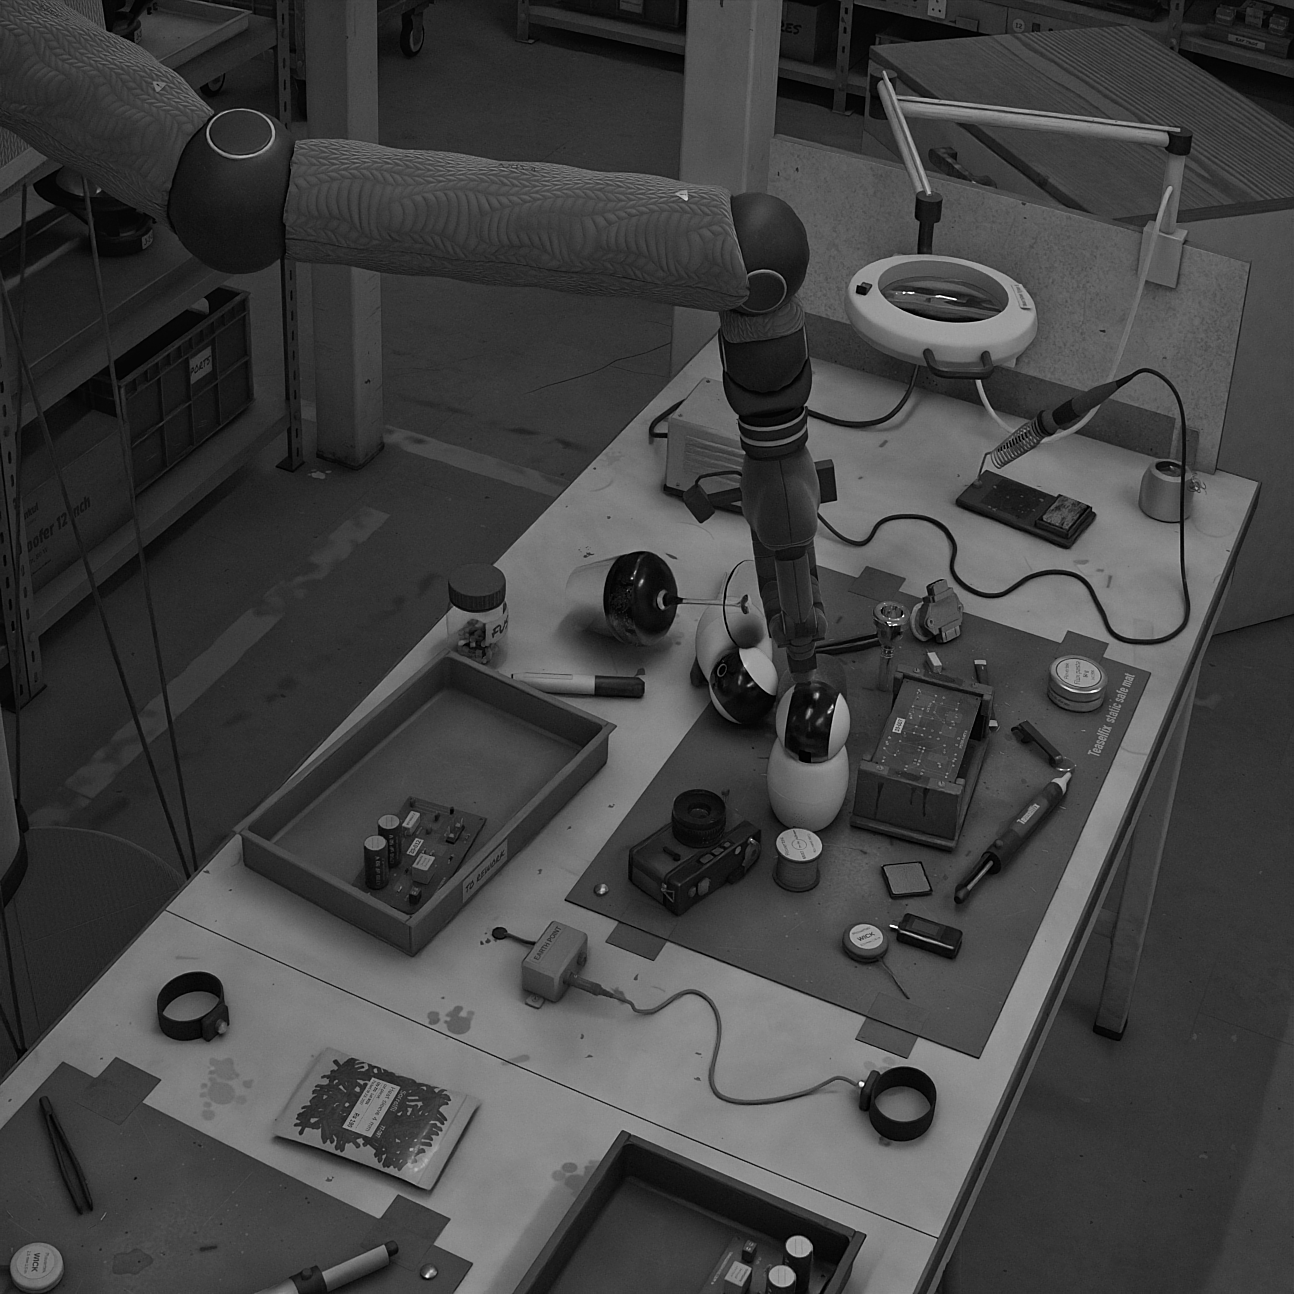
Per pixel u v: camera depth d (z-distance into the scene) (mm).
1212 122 3580
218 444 3896
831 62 5802
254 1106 1663
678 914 1864
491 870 1891
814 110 5735
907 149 2211
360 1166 1619
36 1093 1653
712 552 2348
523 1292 1479
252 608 3694
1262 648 3740
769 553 1876
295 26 5407
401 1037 1734
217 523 3911
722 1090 1704
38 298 3541
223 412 3934
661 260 1647
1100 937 3108
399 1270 1537
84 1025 1721
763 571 1881
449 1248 1559
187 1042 1714
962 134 3525
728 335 1734
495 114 5602
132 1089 1667
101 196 3662
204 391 3838
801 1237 1520
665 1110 1684
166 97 1618
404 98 5676
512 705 2076
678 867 1866
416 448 4160
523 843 1932
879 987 1805
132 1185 1585
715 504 1823
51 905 2777
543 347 4526
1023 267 2540
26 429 3564
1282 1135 2793
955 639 2231
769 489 1786
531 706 2062
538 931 1846
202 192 1591
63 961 2693
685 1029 1758
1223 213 3287
